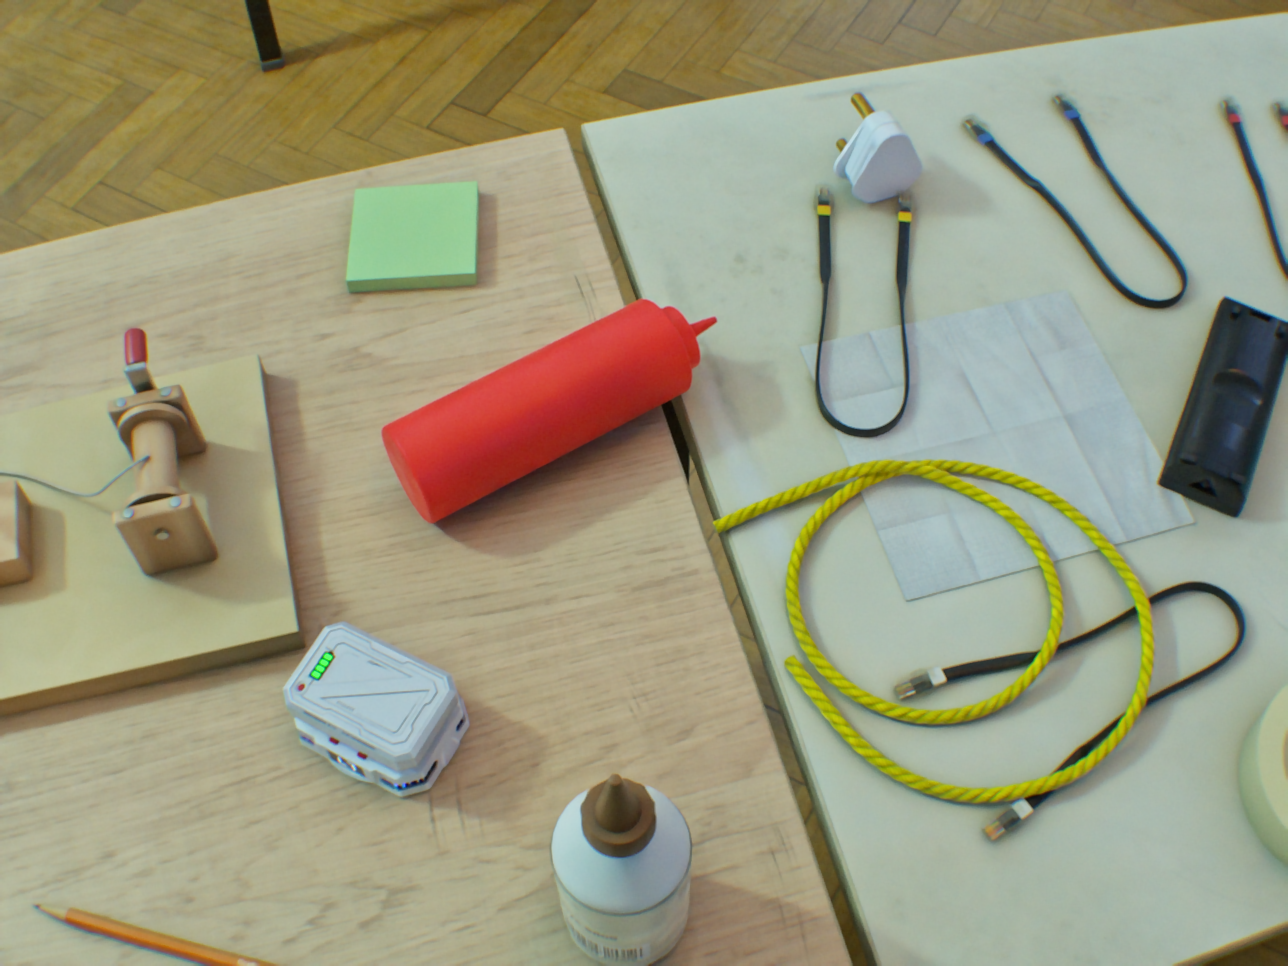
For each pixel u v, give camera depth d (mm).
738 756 665
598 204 1860
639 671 690
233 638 680
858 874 631
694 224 854
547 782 658
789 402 779
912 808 649
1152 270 834
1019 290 825
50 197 1889
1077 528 732
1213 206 866
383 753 626
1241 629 691
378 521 738
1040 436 765
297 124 1957
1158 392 783
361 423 774
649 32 2060
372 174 882
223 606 690
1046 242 847
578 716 677
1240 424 739
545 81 1999
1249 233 853
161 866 633
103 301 826
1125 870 629
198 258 844
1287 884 622
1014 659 687
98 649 676
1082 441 763
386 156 1917
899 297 813
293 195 873
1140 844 636
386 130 1946
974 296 822
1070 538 729
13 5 2145
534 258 840
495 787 656
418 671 648
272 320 816
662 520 738
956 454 759
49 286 834
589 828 512
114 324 816
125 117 1977
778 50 2035
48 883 626
